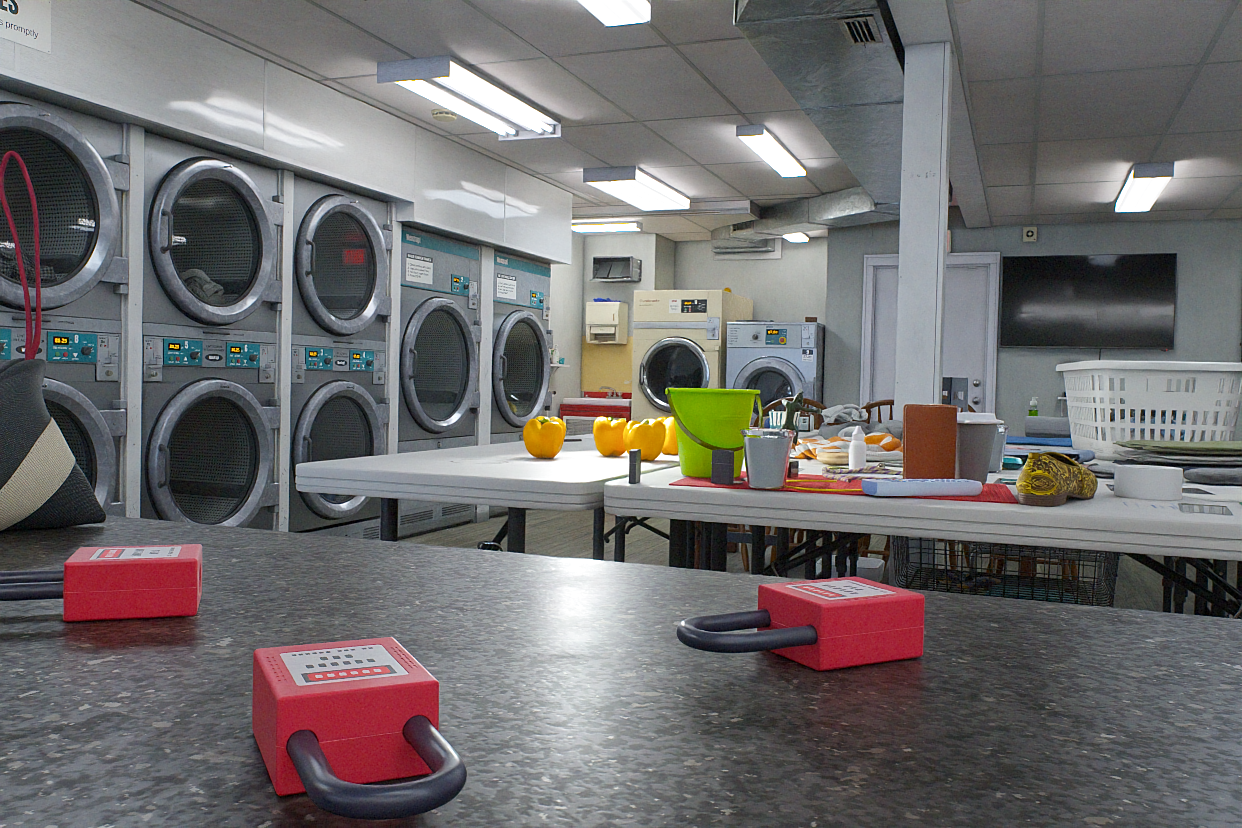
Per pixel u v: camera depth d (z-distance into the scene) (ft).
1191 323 25.634
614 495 5.541
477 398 23.439
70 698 1.012
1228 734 0.987
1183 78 14.214
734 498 5.295
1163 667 1.223
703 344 29.248
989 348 27.295
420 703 0.832
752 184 25.303
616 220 29.345
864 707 1.043
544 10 13.719
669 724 0.977
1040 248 26.862
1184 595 10.425
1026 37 12.714
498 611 1.435
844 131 17.077
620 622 1.386
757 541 7.846
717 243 31.164
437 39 14.981
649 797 0.804
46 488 2.020
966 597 1.608
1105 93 14.997
